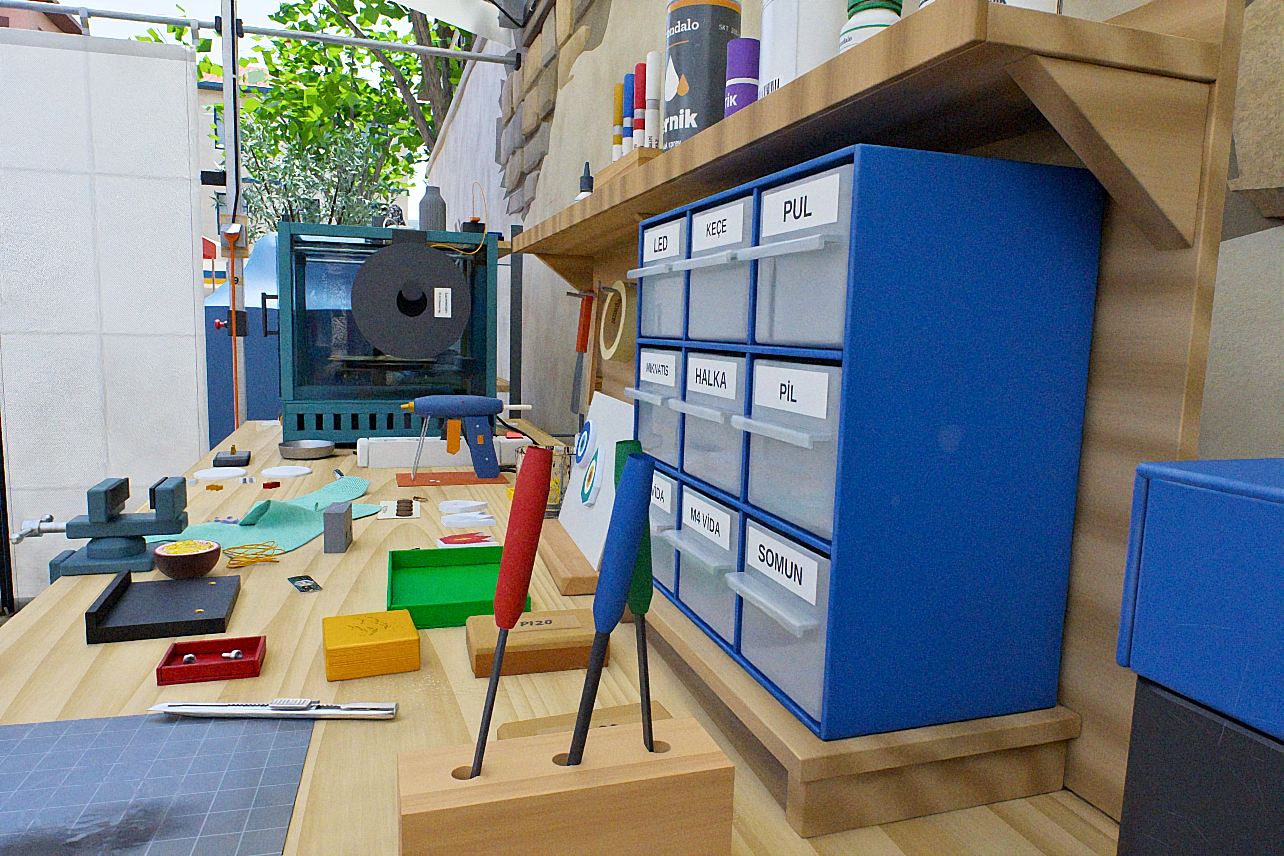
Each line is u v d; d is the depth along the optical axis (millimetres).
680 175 602
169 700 503
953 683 402
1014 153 458
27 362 2438
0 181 2364
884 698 391
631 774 324
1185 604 182
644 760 334
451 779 316
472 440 1237
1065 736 416
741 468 466
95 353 2486
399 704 508
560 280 2268
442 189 5725
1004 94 378
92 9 2360
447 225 5371
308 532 899
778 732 392
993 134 453
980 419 387
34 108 2362
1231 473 179
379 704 489
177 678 525
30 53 2342
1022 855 375
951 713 404
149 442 2549
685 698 527
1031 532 405
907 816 400
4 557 2724
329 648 533
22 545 2498
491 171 3426
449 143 5148
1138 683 196
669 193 683
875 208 356
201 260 2532
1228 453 500
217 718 480
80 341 2471
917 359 372
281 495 1098
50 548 2517
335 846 368
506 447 1380
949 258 371
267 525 908
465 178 4298
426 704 509
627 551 306
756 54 637
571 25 2141
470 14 2725
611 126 1784
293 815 390
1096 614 410
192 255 2522
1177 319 367
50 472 2490
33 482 2482
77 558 749
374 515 1000
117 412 2521
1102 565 406
